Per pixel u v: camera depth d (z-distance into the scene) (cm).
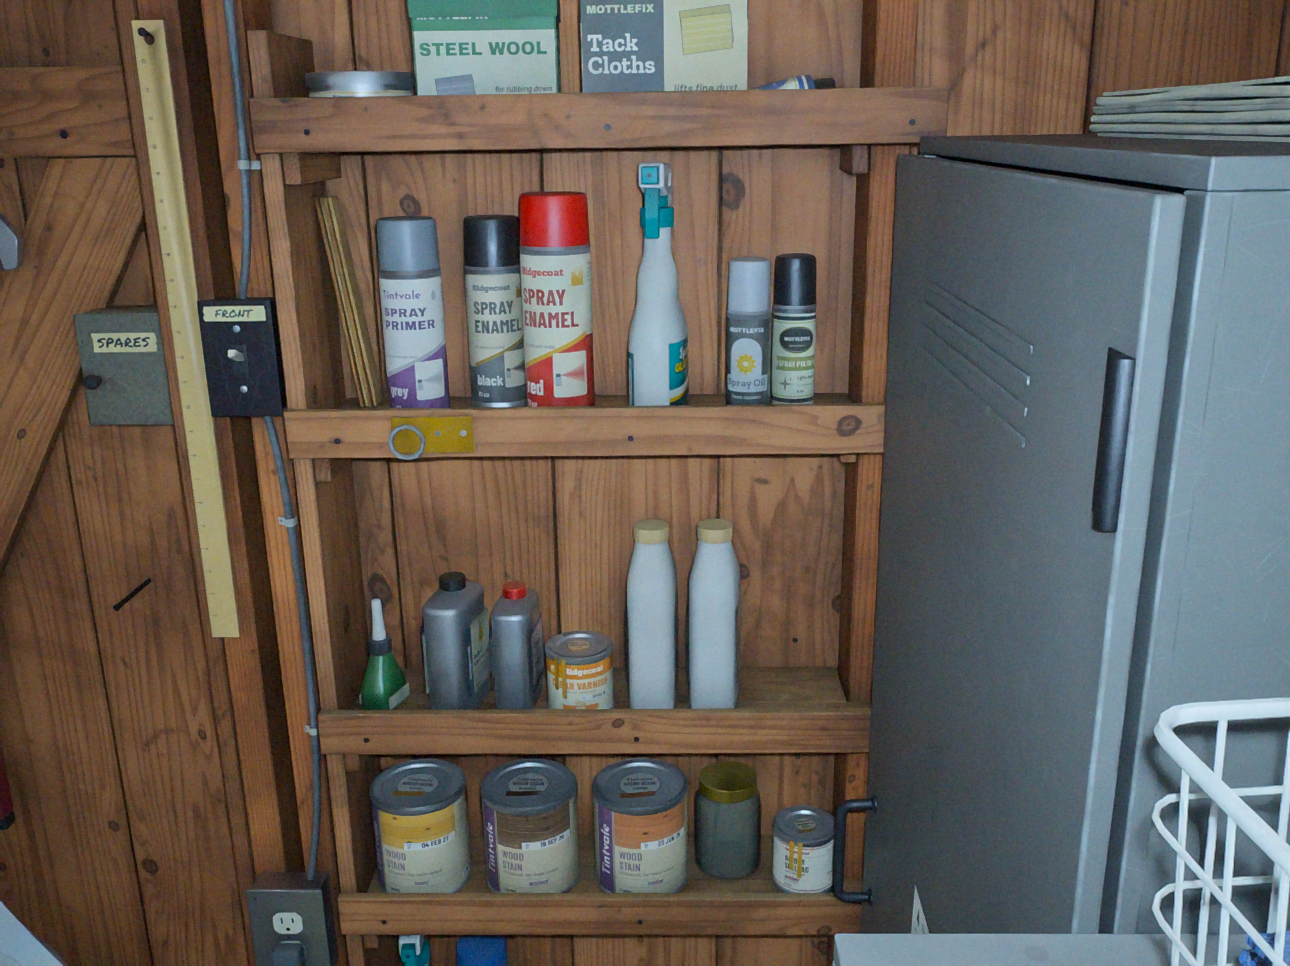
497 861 131.8
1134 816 56.9
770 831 144.1
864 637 126.3
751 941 149.0
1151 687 54.9
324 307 120.7
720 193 121.8
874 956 51.9
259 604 128.9
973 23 115.9
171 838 150.1
